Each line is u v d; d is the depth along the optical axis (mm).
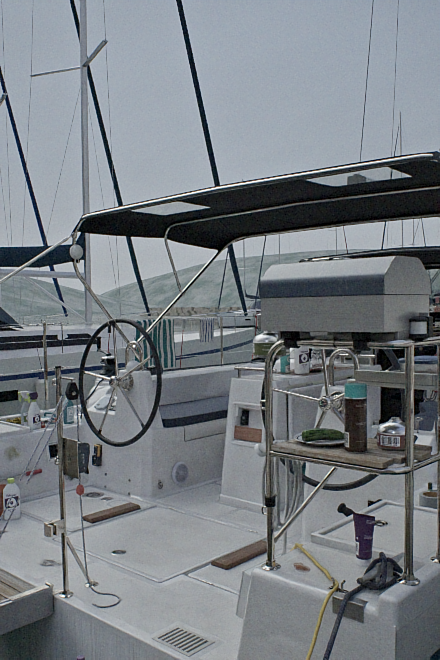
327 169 3346
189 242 5640
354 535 2285
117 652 2548
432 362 2017
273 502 2052
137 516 3931
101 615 2645
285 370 4490
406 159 3044
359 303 1778
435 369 2326
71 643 2765
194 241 5663
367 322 1763
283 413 4035
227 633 2481
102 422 4455
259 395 4050
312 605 1902
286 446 2011
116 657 2554
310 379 4259
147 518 3891
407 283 1819
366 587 1901
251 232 5777
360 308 1776
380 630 1752
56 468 4532
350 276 1794
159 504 4175
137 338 5757
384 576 1863
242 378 4190
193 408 4929
